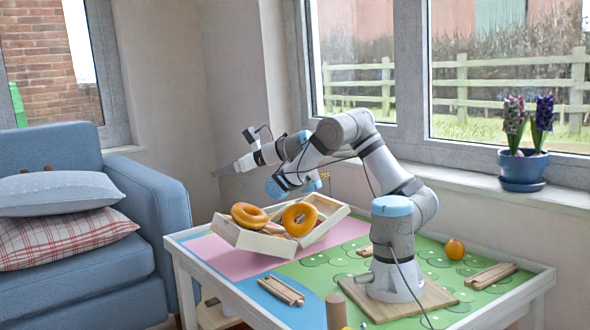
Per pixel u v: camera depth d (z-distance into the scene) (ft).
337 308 2.850
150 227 5.174
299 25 6.303
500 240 3.899
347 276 3.740
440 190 4.321
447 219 4.317
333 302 2.852
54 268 4.596
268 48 6.428
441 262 3.848
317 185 4.104
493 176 4.204
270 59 6.470
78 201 4.611
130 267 4.909
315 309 3.290
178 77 7.787
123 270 4.870
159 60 7.570
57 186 4.569
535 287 3.294
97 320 4.797
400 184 3.503
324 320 3.144
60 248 4.528
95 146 6.642
